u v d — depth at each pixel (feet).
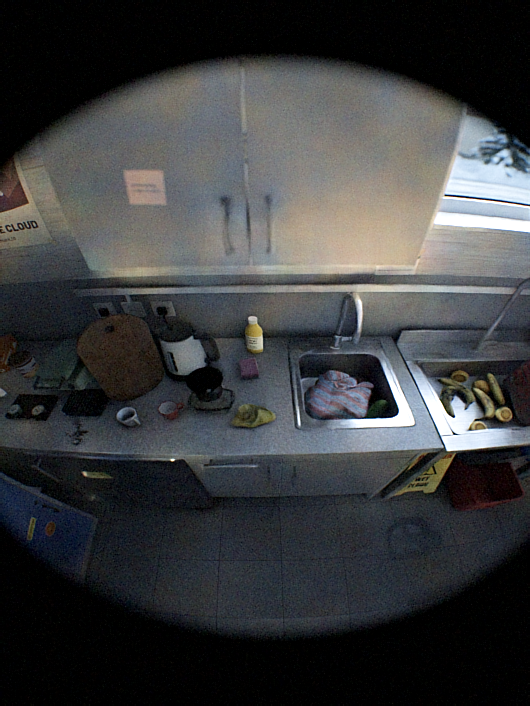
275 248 2.208
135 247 2.164
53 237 3.022
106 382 2.974
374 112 1.498
